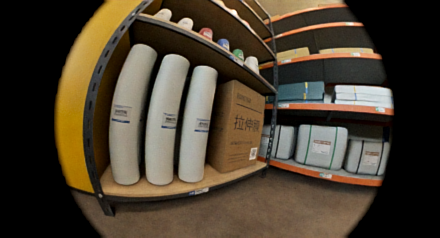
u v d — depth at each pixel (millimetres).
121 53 253
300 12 531
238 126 562
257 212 331
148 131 283
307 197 379
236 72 568
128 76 205
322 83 573
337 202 223
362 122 443
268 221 266
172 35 282
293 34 718
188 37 282
